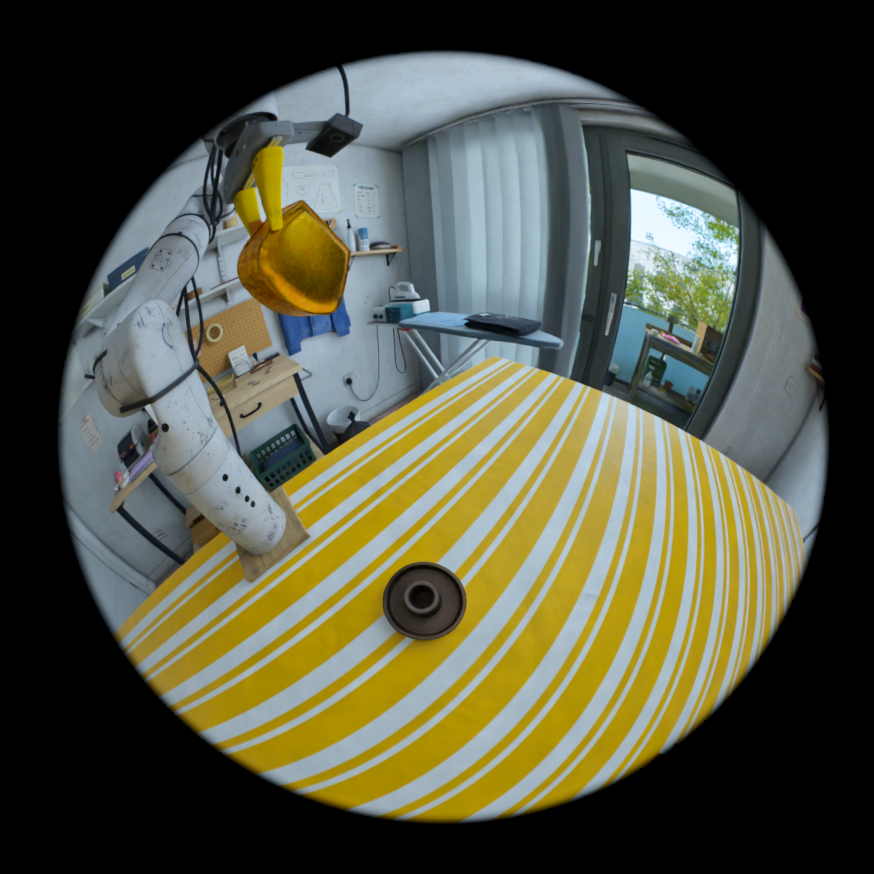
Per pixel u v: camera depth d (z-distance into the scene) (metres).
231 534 0.185
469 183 0.817
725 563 0.132
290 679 0.115
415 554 0.253
